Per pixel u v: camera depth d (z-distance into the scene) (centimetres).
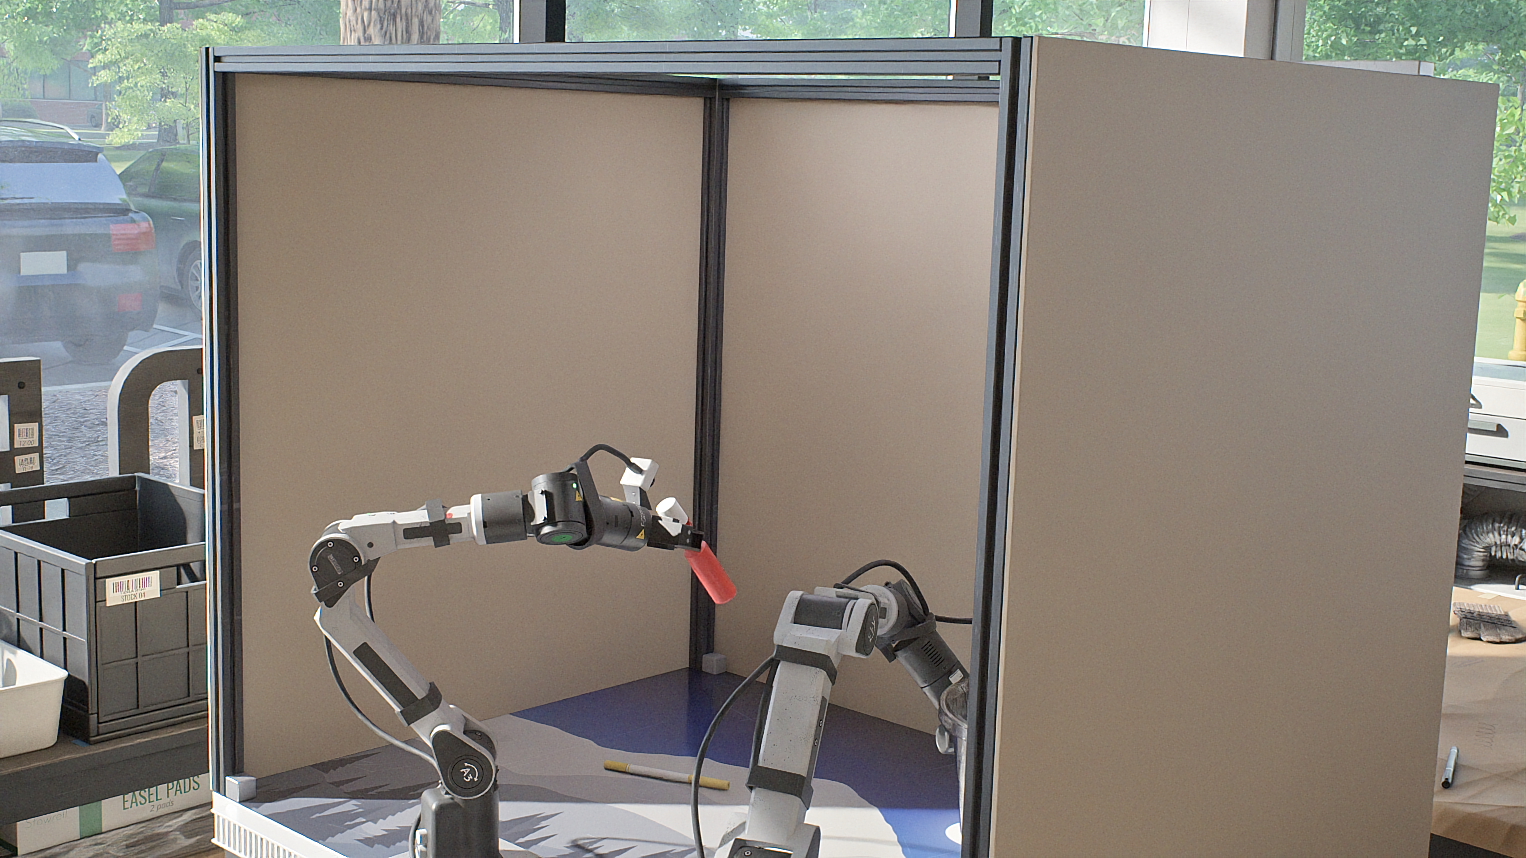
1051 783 159.4
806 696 189.3
